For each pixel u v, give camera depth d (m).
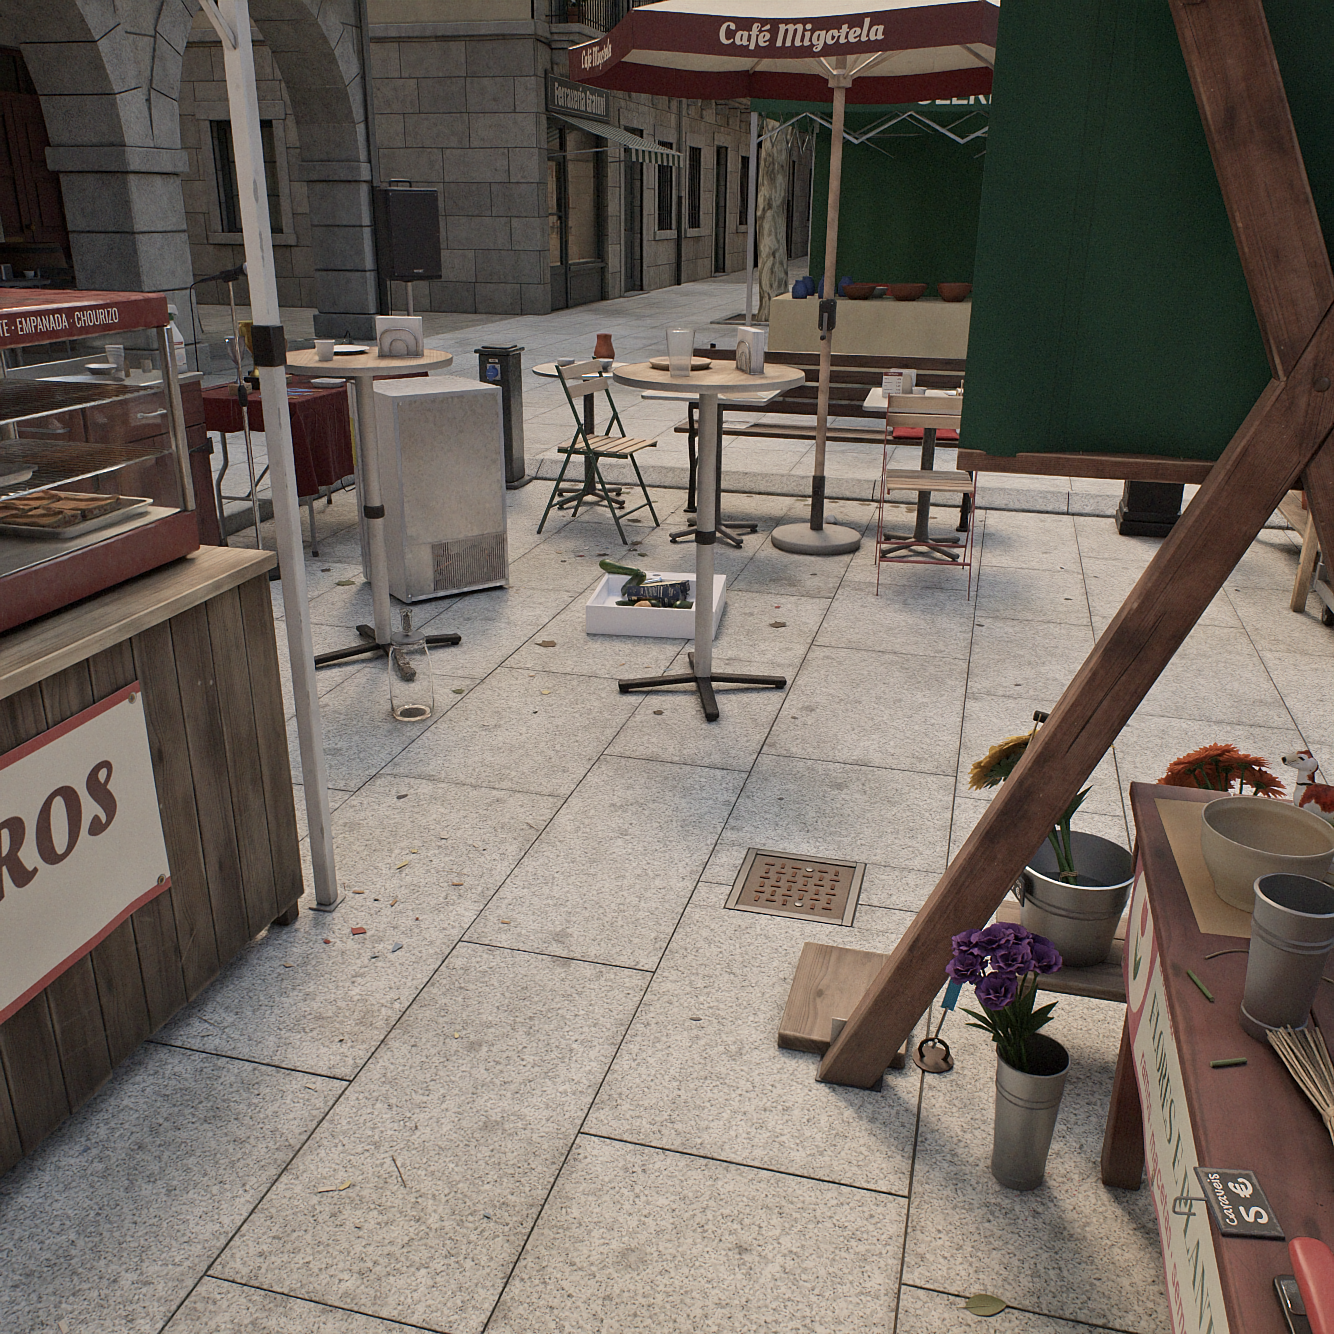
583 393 5.952
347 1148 2.162
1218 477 1.792
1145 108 1.757
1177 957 1.476
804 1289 1.891
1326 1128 1.204
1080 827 3.311
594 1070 2.363
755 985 2.626
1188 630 1.875
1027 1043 2.094
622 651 4.575
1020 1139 2.043
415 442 4.852
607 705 4.082
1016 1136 2.044
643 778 3.565
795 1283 1.902
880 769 3.640
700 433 3.891
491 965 2.684
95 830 2.115
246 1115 2.238
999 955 1.930
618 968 2.678
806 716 4.010
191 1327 1.817
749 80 6.396
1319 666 4.497
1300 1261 0.979
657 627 4.714
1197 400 1.875
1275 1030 1.315
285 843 2.737
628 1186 2.086
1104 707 1.949
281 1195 2.059
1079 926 2.269
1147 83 1.745
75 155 8.836
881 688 4.249
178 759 2.332
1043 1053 2.088
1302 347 1.702
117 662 2.138
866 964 2.639
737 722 3.956
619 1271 1.920
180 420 2.389
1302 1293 0.960
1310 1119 1.215
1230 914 1.567
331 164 11.910
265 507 6.381
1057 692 4.231
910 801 3.446
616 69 5.777
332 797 3.433
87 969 2.144
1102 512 6.626
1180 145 1.764
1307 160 1.727
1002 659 4.535
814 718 3.995
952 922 2.151
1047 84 1.776
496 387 4.990
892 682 4.304
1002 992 1.900
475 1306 1.855
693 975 2.658
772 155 15.605
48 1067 2.074
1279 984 1.295
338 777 3.552
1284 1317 0.991
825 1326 1.829
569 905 2.917
